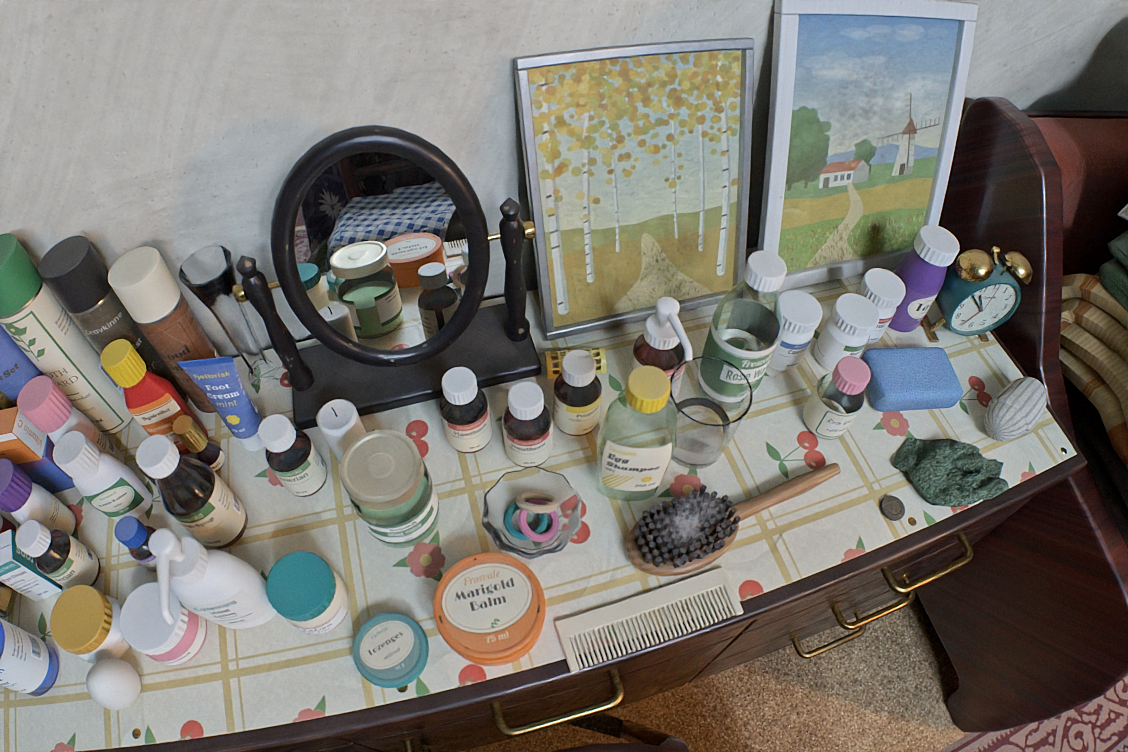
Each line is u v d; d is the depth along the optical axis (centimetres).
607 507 56.3
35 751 39.3
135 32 39.0
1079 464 58.7
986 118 65.1
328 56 46.5
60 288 44.4
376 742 57.9
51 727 40.9
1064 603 66.1
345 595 48.8
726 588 51.2
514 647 45.1
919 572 78.4
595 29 51.6
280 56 45.1
